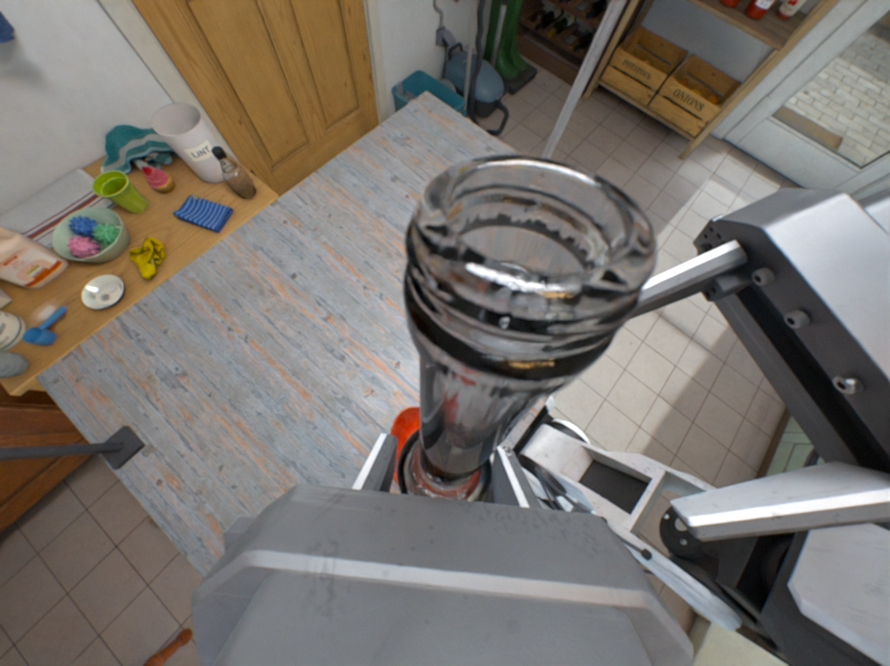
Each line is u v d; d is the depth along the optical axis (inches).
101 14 30.10
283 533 2.69
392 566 2.50
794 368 4.47
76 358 24.30
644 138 77.76
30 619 41.02
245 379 24.74
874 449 3.98
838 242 3.51
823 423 4.33
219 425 23.56
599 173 72.98
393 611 2.24
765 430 56.51
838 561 11.10
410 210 30.91
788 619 11.45
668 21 70.79
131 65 33.92
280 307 26.81
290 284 27.54
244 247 28.34
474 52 77.29
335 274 28.15
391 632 2.11
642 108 74.10
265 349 25.60
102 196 31.18
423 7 57.62
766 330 4.68
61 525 44.49
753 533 3.84
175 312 26.01
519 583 2.48
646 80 70.33
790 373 4.52
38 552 43.32
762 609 13.88
